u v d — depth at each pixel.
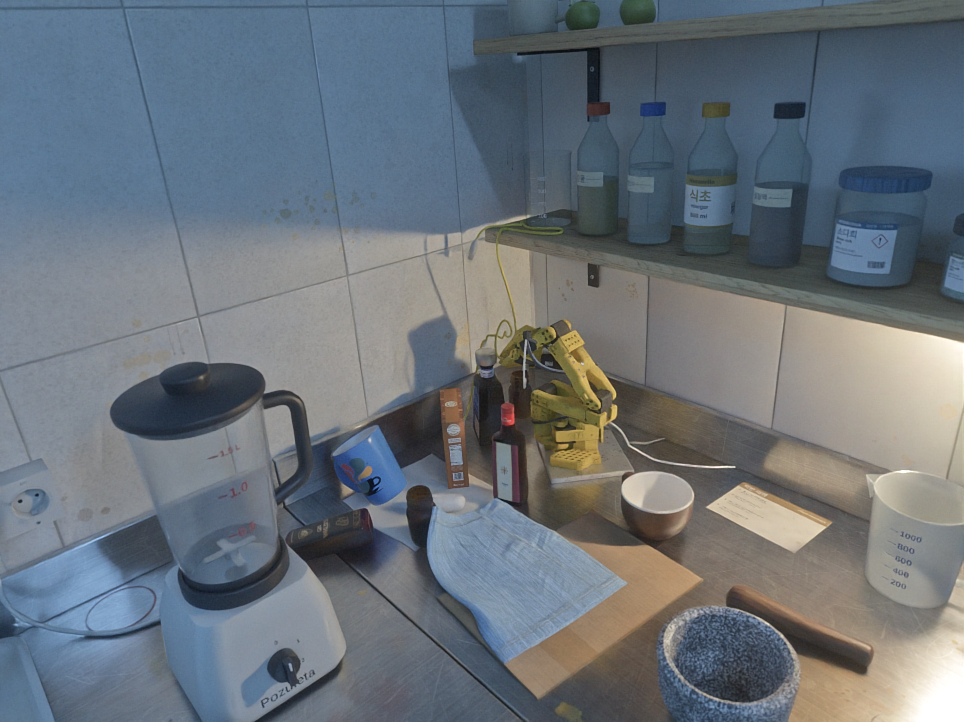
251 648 0.747
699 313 1.164
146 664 0.868
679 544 1.014
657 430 1.292
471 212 1.290
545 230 1.164
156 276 0.945
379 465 1.104
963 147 0.816
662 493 1.076
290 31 0.979
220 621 0.731
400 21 1.090
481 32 1.199
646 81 1.103
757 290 0.851
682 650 0.766
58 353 0.890
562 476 1.179
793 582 0.929
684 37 0.820
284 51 0.981
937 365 0.912
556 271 1.387
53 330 0.879
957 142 0.819
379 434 1.118
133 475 0.996
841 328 0.992
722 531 1.035
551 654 0.838
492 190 1.311
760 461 1.143
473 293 1.347
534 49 0.995
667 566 0.967
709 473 1.177
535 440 1.313
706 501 1.105
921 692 0.763
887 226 0.765
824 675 0.791
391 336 1.241
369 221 1.148
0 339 0.843
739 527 1.041
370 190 1.133
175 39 0.884
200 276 0.985
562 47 0.957
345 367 1.192
